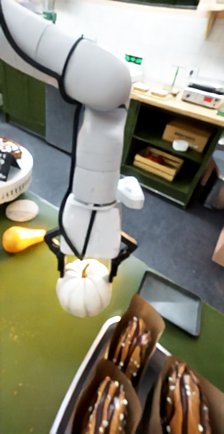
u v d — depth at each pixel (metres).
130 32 2.466
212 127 2.383
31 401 0.439
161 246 1.921
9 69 2.910
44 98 2.769
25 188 0.765
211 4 1.908
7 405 0.435
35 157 2.757
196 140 2.158
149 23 2.340
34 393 0.445
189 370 0.389
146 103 2.261
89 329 0.525
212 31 2.107
